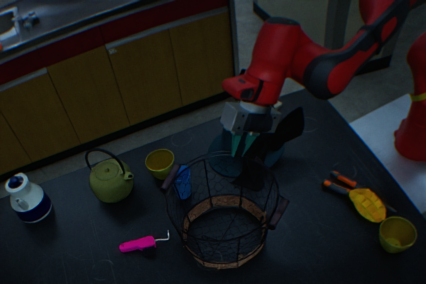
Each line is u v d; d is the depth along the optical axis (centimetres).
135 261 124.7
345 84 77.2
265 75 81.2
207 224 125.4
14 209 138.6
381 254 107.8
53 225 139.8
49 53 220.8
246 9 342.0
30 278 130.6
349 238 112.3
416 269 103.4
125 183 130.8
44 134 265.0
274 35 75.6
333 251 111.5
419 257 104.7
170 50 238.4
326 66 74.3
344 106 257.8
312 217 118.3
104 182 129.9
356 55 74.4
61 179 150.2
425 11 288.9
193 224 126.7
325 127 134.2
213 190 131.5
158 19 219.8
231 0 216.3
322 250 112.4
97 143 288.3
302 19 265.8
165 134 280.8
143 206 134.9
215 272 116.5
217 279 115.2
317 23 249.7
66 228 137.8
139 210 134.5
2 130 254.1
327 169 125.5
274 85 82.3
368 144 137.4
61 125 262.7
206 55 246.9
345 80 76.4
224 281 114.4
